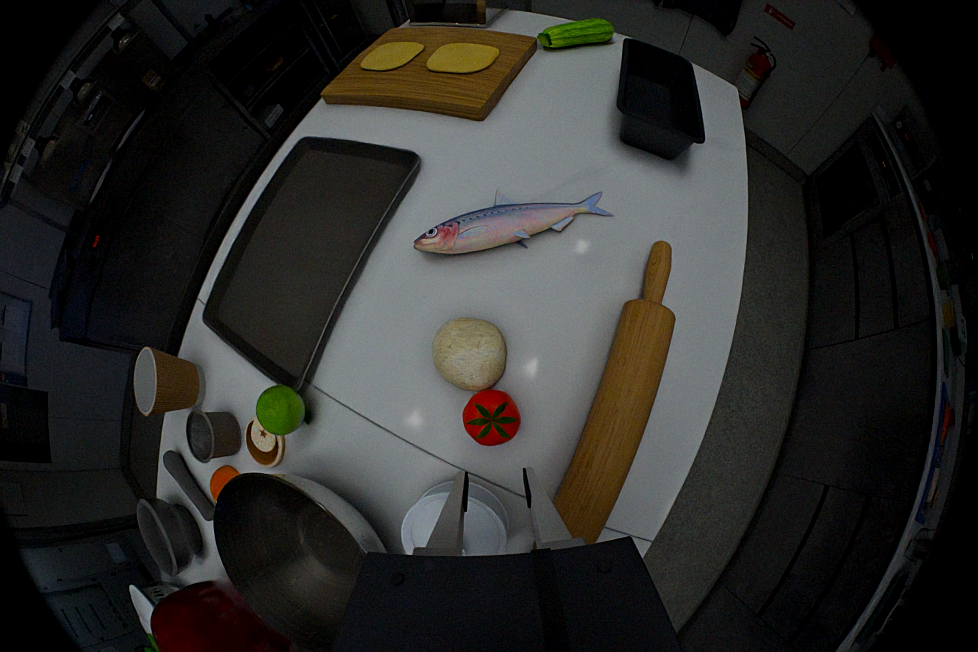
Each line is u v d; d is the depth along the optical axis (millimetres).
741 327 1091
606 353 333
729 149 355
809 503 617
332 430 354
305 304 384
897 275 369
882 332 462
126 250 851
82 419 905
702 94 379
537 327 346
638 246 348
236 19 696
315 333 376
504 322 351
